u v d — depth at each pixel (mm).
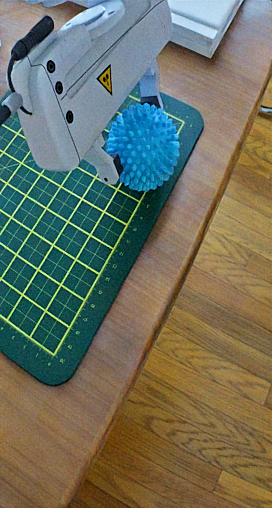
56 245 441
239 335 1181
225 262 1299
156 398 1090
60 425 352
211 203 474
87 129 380
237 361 1142
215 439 1030
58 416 356
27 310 404
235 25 630
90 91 383
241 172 1469
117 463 997
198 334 1184
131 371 381
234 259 1304
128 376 378
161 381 1115
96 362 384
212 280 1269
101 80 394
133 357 387
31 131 362
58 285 419
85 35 378
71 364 379
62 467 332
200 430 1044
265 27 631
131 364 384
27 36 348
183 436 1036
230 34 619
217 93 557
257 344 1166
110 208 465
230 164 502
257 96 557
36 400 363
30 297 411
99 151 404
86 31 379
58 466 332
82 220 456
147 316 408
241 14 645
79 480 330
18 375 374
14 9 644
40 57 352
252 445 1017
